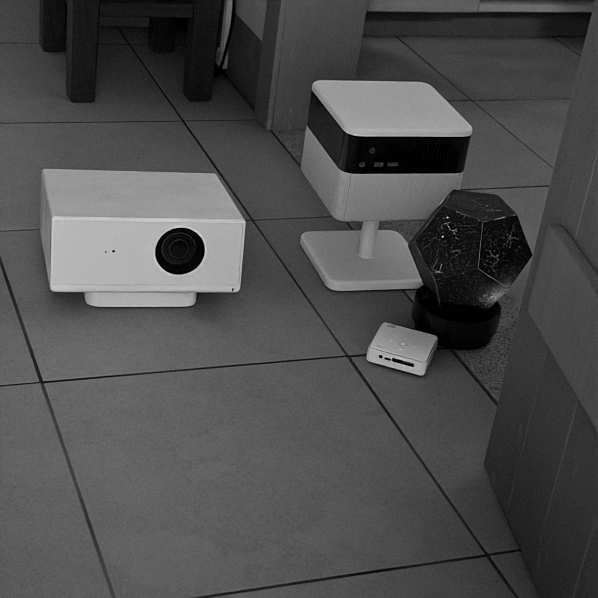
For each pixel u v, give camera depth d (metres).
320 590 1.329
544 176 2.354
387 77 2.717
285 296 1.852
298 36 2.314
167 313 1.770
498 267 1.704
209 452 1.508
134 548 1.350
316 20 2.311
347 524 1.426
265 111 2.378
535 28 3.078
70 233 1.676
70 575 1.304
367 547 1.396
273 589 1.321
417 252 1.741
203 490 1.446
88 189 1.785
